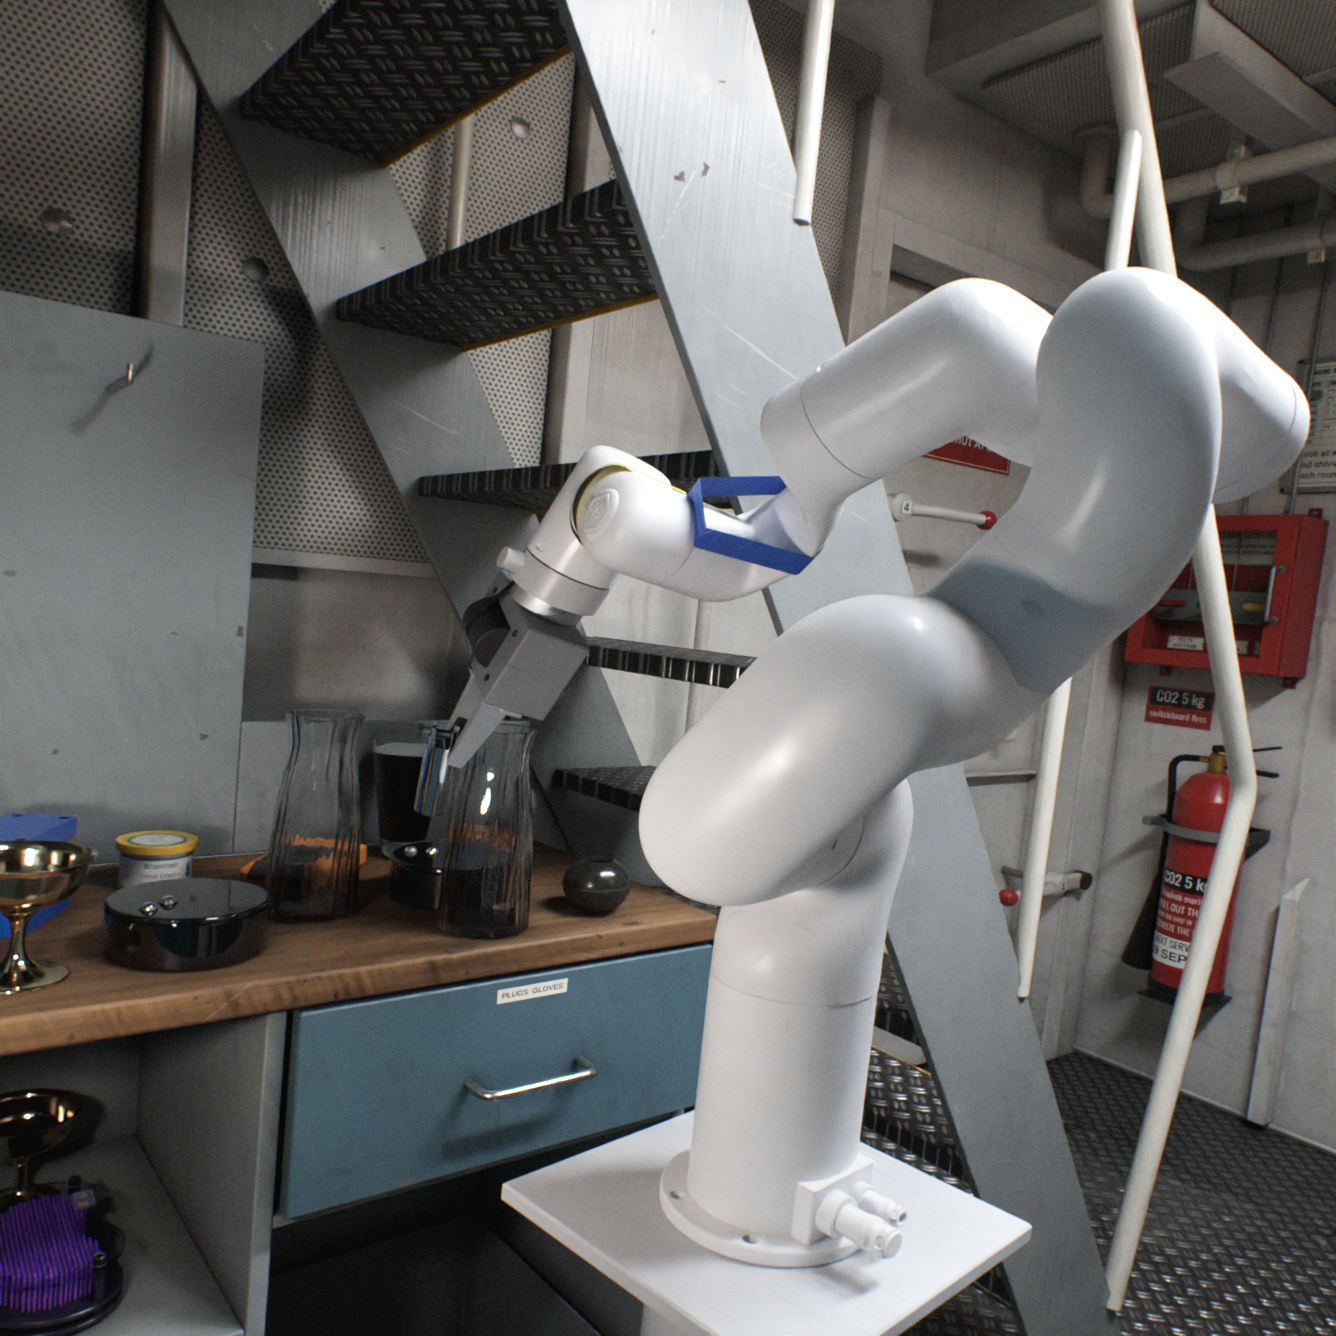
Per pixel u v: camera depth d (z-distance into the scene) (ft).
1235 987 8.169
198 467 3.629
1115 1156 7.379
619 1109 3.435
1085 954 9.105
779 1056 1.930
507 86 3.681
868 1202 1.979
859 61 6.182
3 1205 3.268
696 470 3.274
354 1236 4.354
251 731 3.848
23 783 3.442
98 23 3.967
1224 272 8.358
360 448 4.752
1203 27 5.563
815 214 6.135
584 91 5.110
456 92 3.774
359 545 4.806
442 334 4.549
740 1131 1.963
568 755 5.409
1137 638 8.333
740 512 3.099
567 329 5.177
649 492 2.437
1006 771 8.582
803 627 1.647
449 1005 3.016
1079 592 1.643
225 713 3.786
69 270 4.013
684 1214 2.000
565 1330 4.003
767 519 2.614
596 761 5.516
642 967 3.415
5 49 3.812
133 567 3.550
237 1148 2.934
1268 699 8.035
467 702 3.023
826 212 6.182
